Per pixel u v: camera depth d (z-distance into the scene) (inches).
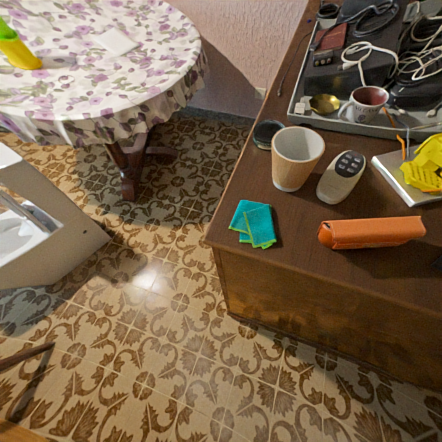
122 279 55.43
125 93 42.30
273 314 35.21
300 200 21.01
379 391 43.49
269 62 62.94
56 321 51.43
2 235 50.05
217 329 49.13
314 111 25.75
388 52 24.01
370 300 18.46
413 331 20.77
